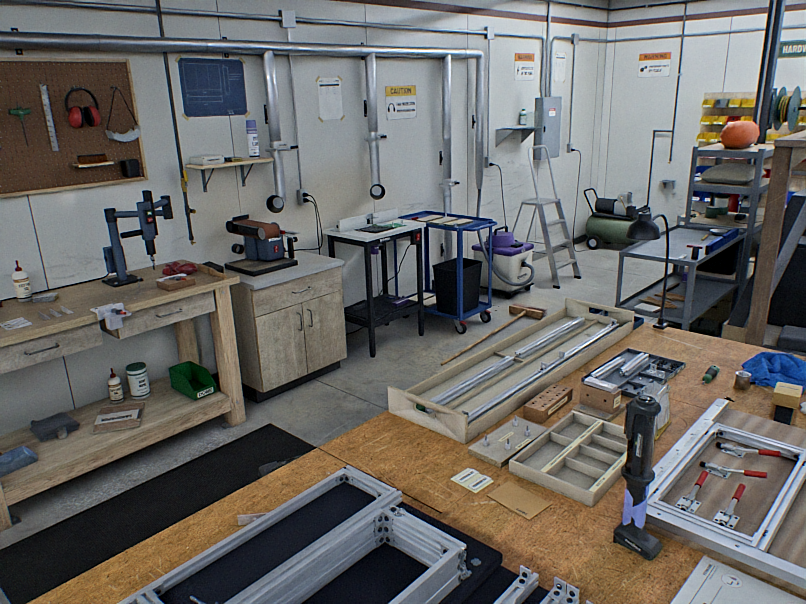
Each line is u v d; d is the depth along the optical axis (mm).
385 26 4703
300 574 1121
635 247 4072
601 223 7323
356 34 4559
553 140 6645
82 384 3594
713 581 1251
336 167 4664
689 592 1226
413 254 5496
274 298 3817
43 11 3097
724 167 4510
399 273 5409
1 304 3078
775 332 3997
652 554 1303
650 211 7432
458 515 1470
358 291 5087
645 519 1401
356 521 1232
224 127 3933
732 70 6485
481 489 1561
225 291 3490
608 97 7422
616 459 1620
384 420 1905
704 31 6567
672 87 6917
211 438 3595
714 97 6644
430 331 5079
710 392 2010
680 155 7043
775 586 1234
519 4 5927
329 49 4270
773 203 3412
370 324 4531
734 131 4339
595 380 1897
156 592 1153
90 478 3252
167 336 3925
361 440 1799
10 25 3008
